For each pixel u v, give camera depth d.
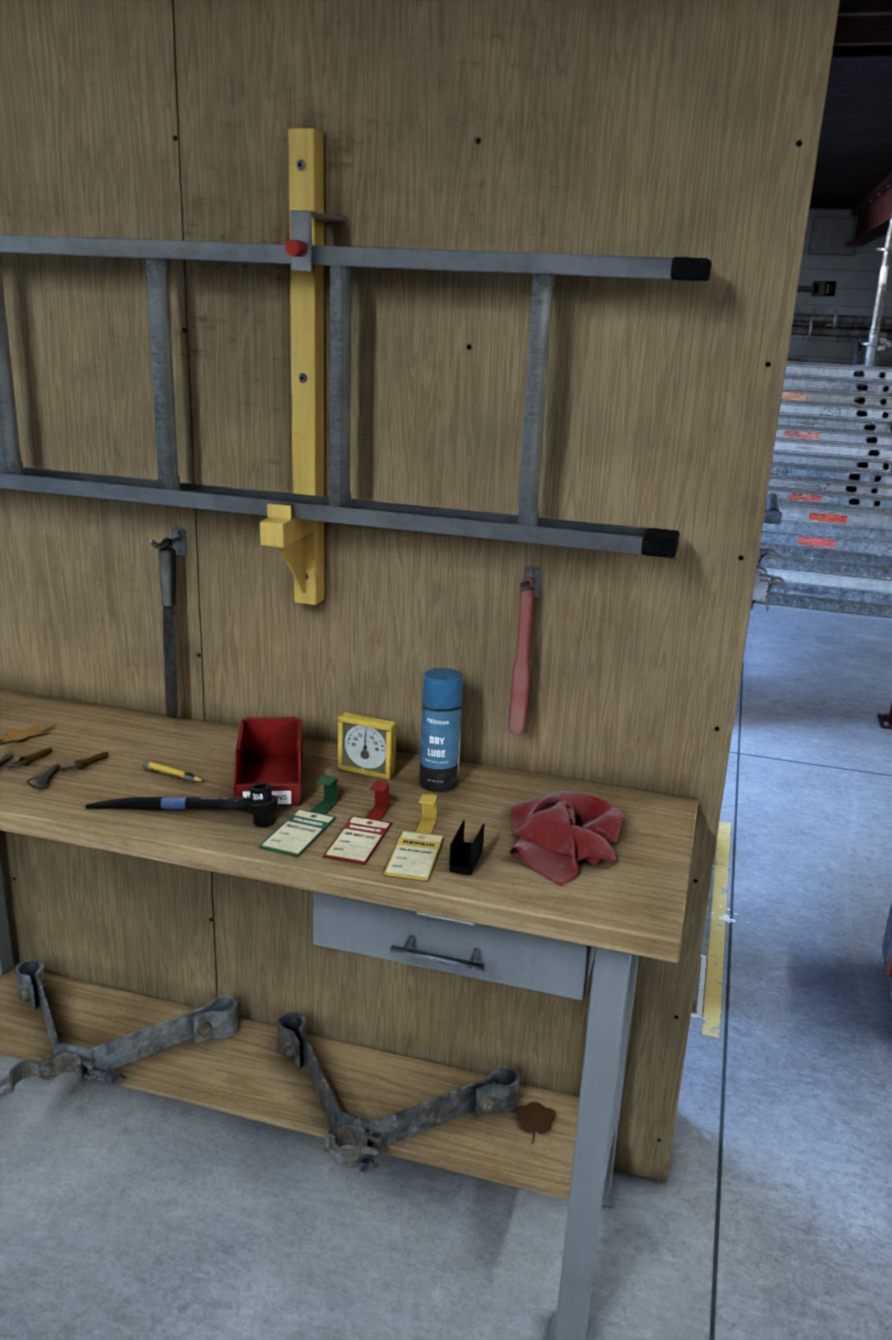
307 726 1.923
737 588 1.627
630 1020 1.857
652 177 1.473
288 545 1.689
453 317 1.611
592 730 1.771
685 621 1.666
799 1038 2.464
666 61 1.422
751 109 1.413
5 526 1.963
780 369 1.508
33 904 2.260
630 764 1.772
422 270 1.601
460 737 1.844
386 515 1.609
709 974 2.681
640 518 1.633
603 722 1.761
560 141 1.490
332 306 1.543
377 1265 1.851
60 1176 2.004
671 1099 1.970
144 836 1.564
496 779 1.792
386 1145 1.850
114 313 1.763
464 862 1.508
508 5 1.453
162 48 1.600
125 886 2.171
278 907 2.079
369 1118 1.912
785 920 2.929
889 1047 2.447
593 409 1.598
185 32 1.583
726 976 2.677
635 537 1.514
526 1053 2.028
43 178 1.720
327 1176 2.030
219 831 1.587
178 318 1.735
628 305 1.536
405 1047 2.106
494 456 1.664
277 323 1.691
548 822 1.582
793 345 10.137
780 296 1.477
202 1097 1.944
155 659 1.967
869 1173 2.091
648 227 1.495
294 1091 1.967
